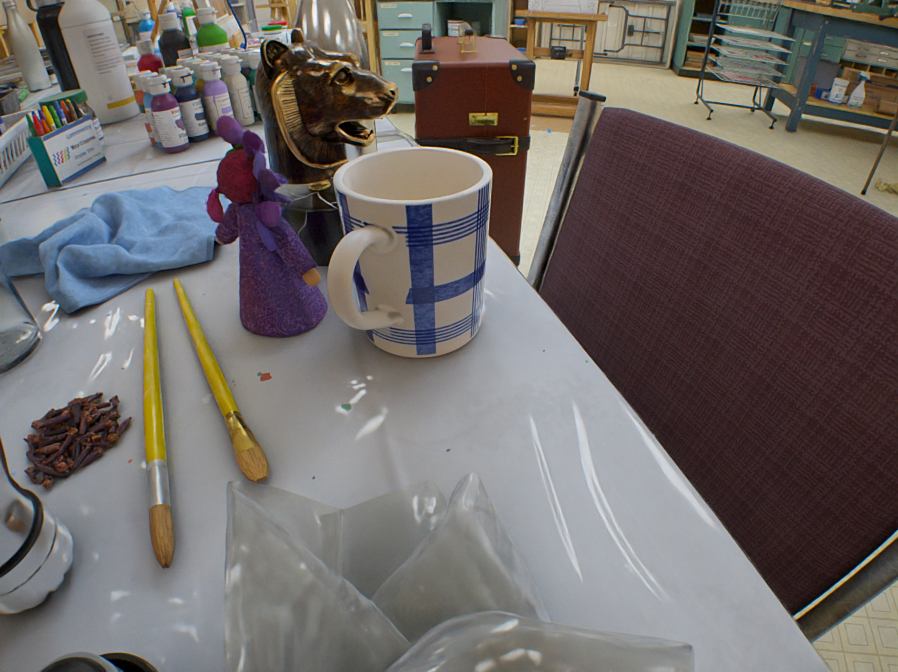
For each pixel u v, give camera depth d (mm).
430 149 273
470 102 1038
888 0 2512
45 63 1449
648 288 358
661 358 356
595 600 173
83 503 203
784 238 264
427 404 253
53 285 326
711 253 309
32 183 550
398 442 233
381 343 280
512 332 298
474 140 1079
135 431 238
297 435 237
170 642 159
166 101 559
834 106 3049
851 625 751
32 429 236
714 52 4726
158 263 352
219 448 230
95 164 578
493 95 1029
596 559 185
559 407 250
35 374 271
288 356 284
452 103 1038
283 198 262
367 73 301
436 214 219
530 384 263
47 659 149
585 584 178
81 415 233
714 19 3407
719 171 298
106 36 692
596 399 253
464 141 1085
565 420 243
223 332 302
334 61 287
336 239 348
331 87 291
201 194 473
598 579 179
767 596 169
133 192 436
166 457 221
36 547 156
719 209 300
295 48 288
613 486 212
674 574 179
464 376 269
